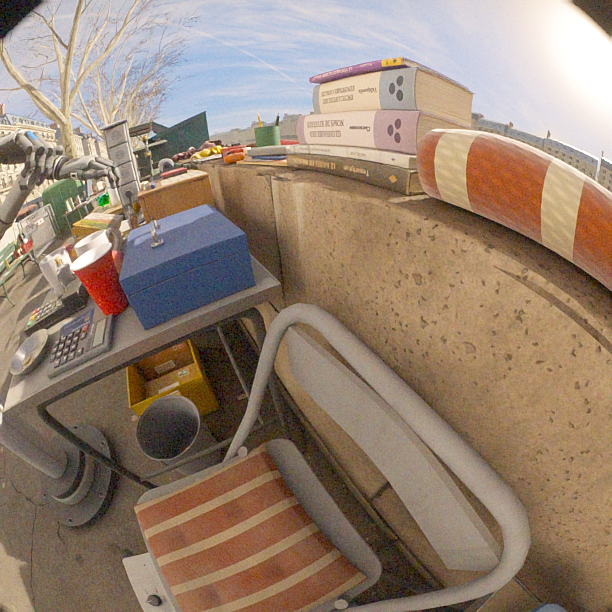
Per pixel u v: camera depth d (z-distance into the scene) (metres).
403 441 0.210
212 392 1.045
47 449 0.559
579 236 0.098
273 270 0.583
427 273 0.218
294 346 0.332
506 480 0.191
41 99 2.455
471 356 0.205
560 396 0.126
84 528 0.544
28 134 0.123
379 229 0.249
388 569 0.535
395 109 0.234
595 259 0.093
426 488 0.192
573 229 0.100
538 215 0.124
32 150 0.136
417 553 0.489
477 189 0.159
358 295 0.331
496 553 0.106
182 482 0.411
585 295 0.107
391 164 0.250
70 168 0.316
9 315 1.869
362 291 0.319
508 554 0.090
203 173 0.480
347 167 0.304
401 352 0.298
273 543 0.304
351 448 0.606
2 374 1.127
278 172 0.413
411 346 0.277
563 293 0.114
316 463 0.853
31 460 0.470
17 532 0.342
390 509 0.537
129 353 0.308
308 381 0.352
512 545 0.090
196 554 0.280
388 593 0.466
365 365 0.207
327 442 0.800
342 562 0.286
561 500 0.121
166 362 1.097
